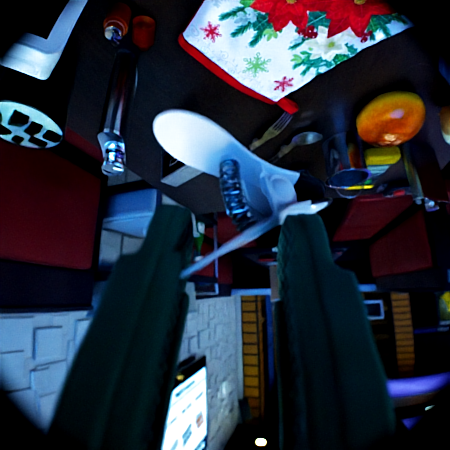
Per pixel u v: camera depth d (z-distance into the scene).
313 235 0.070
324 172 0.539
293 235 0.072
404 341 4.629
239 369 3.532
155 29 0.225
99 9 0.196
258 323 3.648
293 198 0.102
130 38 0.232
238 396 3.433
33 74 0.144
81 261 0.855
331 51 0.227
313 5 0.179
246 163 0.100
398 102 0.284
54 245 0.749
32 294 0.687
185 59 0.262
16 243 0.628
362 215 1.824
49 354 0.921
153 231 0.071
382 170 0.474
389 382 3.691
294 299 0.058
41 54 0.125
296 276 0.061
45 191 0.730
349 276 0.060
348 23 0.192
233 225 2.053
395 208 1.668
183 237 0.076
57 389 0.929
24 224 0.654
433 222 1.358
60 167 0.794
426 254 1.394
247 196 0.104
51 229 0.742
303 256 0.065
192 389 1.904
